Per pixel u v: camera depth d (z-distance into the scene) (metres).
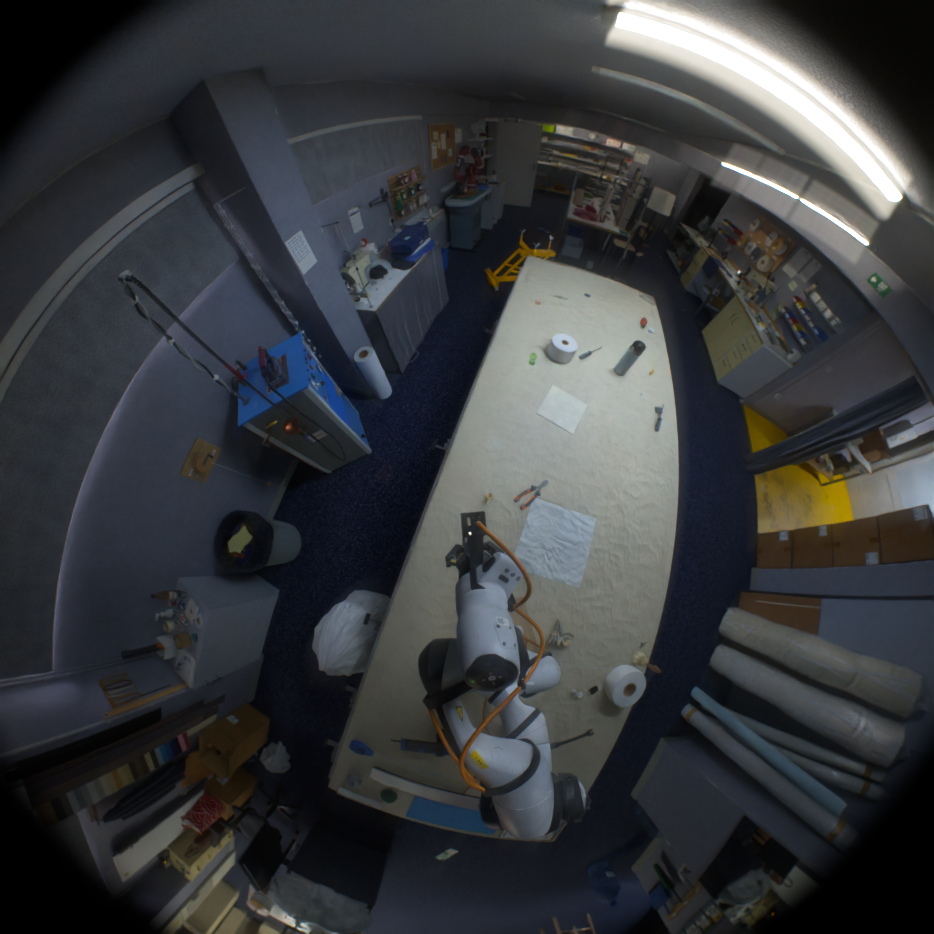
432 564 0.975
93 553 0.461
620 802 0.834
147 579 0.763
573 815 0.166
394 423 2.132
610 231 2.287
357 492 1.929
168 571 0.912
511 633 0.276
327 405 1.287
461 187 2.172
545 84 0.729
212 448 1.150
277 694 1.318
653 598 0.874
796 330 1.174
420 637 0.871
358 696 0.810
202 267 0.677
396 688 0.790
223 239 0.695
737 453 1.952
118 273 0.332
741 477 1.855
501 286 2.809
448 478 1.099
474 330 2.506
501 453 1.132
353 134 0.876
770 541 1.429
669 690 1.242
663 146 1.484
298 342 1.165
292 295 1.171
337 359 1.787
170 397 0.813
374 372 1.848
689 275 2.743
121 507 0.625
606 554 0.960
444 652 0.320
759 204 1.061
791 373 1.413
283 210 0.697
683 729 1.057
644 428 1.165
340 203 1.254
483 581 0.361
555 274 1.656
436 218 2.163
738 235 1.788
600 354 1.341
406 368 2.341
